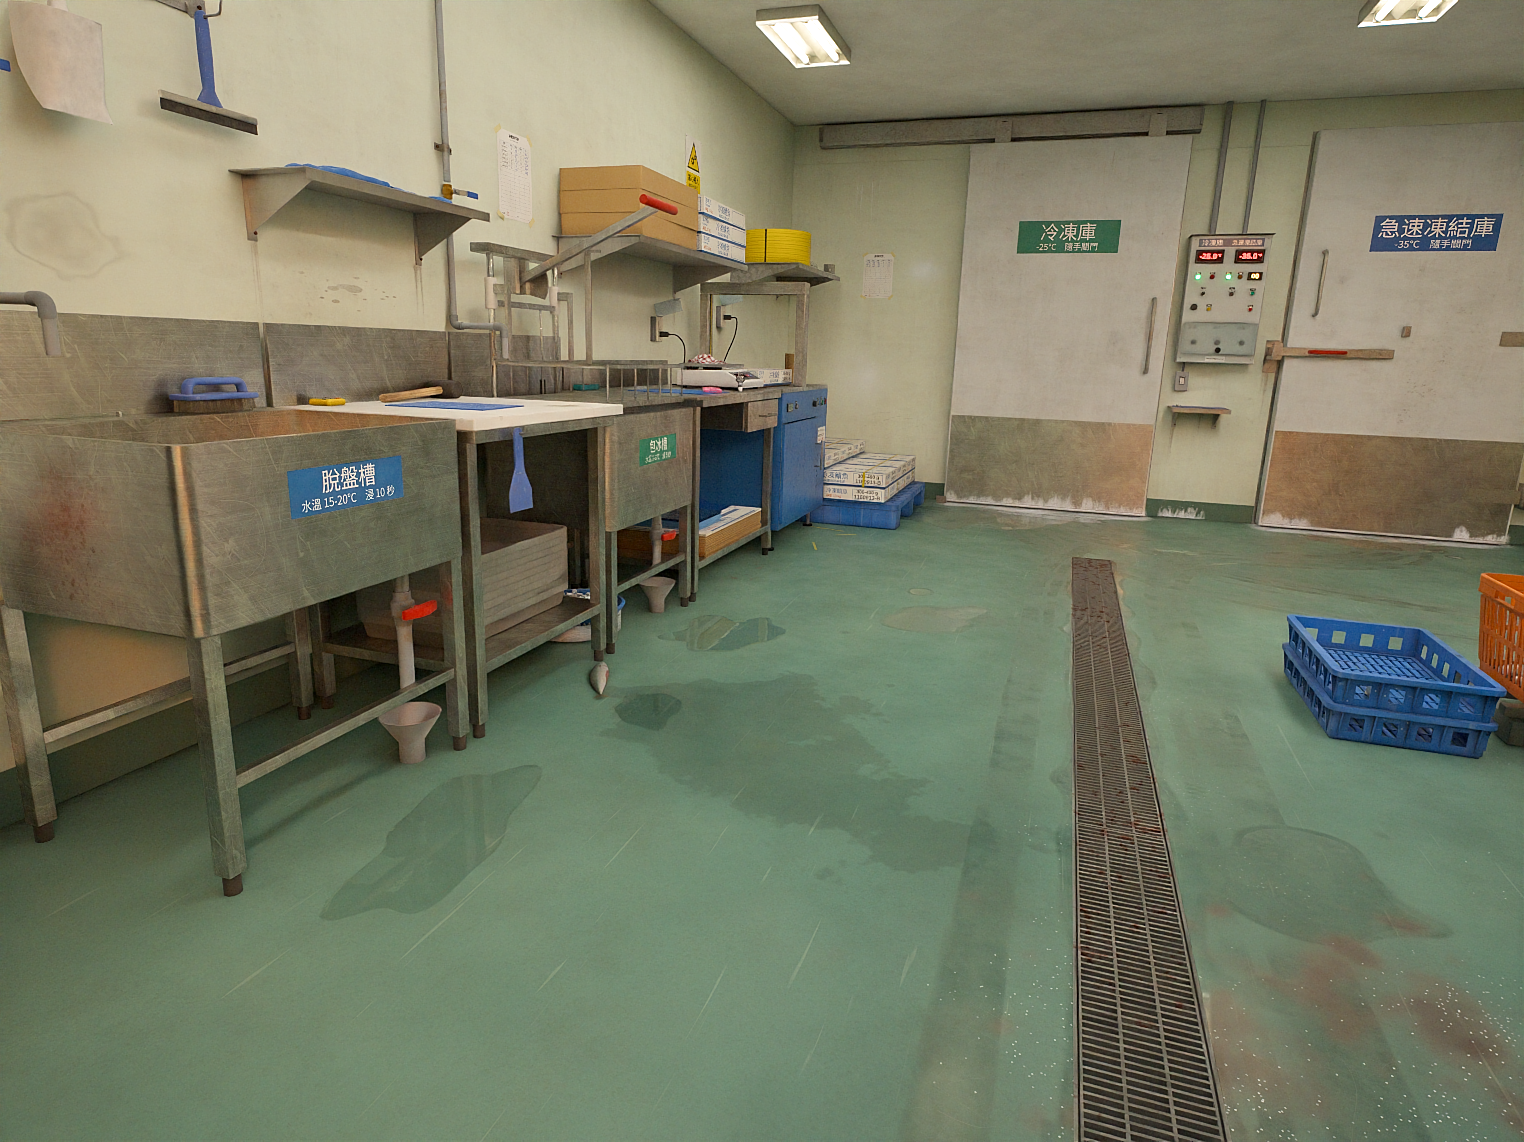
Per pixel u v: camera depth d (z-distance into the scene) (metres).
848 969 1.486
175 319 2.009
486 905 1.627
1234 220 5.491
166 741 2.159
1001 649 3.148
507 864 1.757
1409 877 1.805
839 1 3.989
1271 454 5.577
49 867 1.703
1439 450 5.288
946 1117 1.202
